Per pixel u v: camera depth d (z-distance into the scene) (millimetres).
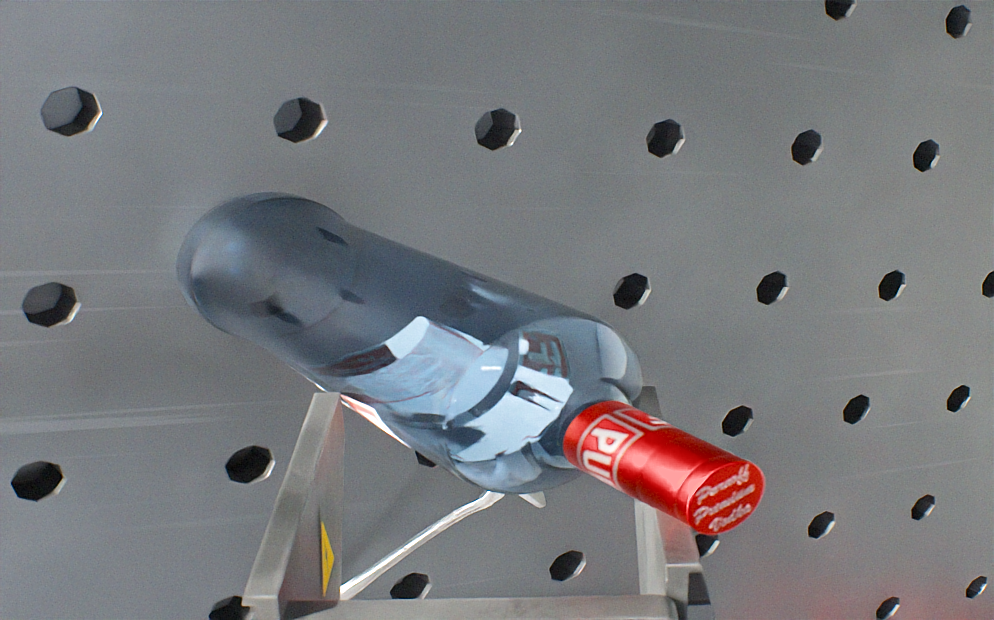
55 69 290
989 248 475
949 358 485
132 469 335
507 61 347
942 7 420
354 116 331
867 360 461
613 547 431
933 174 445
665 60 372
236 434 346
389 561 370
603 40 360
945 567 535
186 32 302
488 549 404
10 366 309
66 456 324
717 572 462
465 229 359
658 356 411
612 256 388
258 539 361
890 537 507
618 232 386
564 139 365
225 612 375
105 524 336
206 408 339
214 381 338
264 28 311
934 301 469
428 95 339
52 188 299
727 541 458
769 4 384
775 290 432
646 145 380
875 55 412
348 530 375
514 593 416
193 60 305
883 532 503
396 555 370
